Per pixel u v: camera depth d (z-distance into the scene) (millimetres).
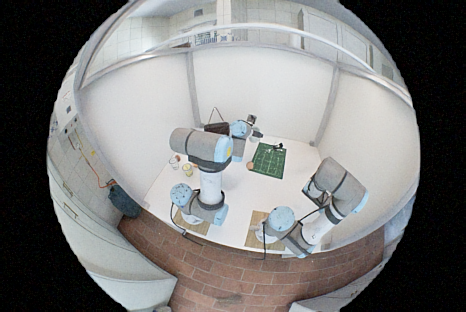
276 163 808
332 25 330
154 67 471
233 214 575
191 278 717
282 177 725
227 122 974
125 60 254
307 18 425
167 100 687
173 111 779
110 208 893
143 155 590
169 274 661
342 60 603
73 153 367
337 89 547
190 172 716
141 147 566
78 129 403
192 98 942
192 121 1061
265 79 736
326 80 575
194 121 1095
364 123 322
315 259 772
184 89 823
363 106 310
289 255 736
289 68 627
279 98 803
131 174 509
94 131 234
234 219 555
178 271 754
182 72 726
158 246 927
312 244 252
